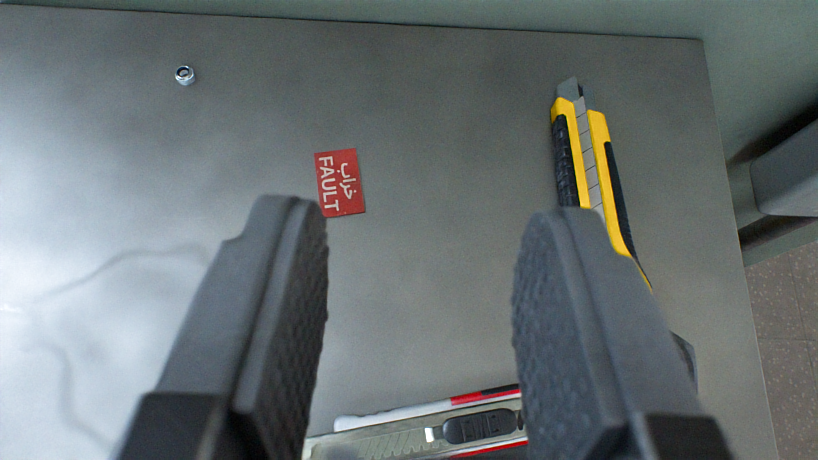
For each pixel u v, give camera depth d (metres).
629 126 0.375
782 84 0.459
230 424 0.062
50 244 0.333
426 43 0.393
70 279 0.327
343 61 0.385
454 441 0.280
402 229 0.344
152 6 0.394
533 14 0.388
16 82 0.371
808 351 1.191
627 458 0.061
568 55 0.393
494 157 0.364
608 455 0.067
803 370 1.177
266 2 0.386
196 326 0.070
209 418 0.059
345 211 0.346
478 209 0.351
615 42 0.399
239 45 0.387
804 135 0.471
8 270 0.327
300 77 0.380
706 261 0.344
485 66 0.388
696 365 0.298
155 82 0.374
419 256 0.339
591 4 0.376
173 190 0.348
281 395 0.073
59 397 0.304
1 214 0.339
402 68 0.385
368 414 0.295
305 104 0.373
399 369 0.315
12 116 0.362
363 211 0.346
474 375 0.316
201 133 0.362
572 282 0.079
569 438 0.075
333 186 0.351
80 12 0.392
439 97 0.378
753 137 0.547
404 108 0.374
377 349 0.319
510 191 0.356
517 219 0.349
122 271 0.329
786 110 0.497
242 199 0.348
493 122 0.373
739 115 0.508
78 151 0.355
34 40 0.383
